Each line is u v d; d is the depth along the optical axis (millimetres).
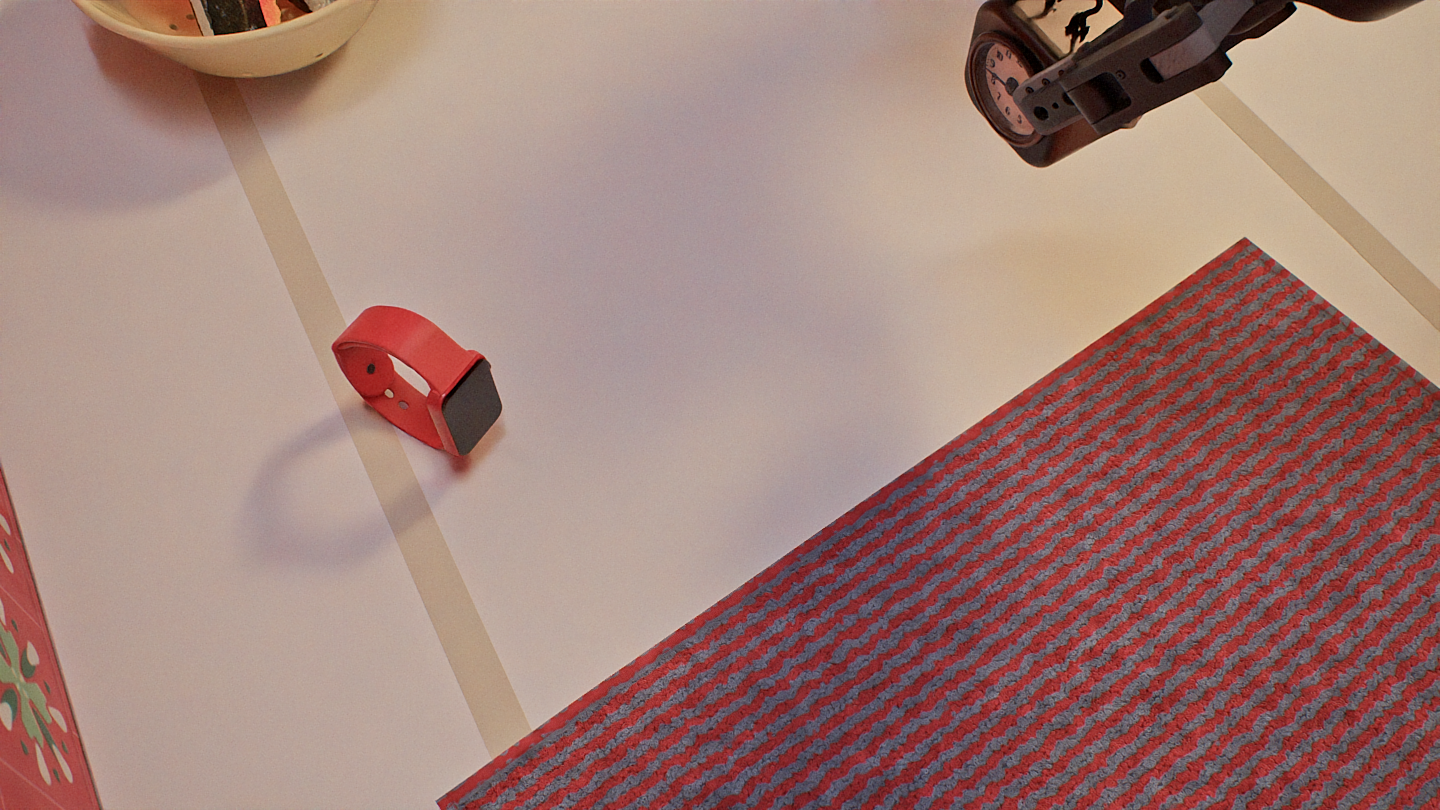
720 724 559
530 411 647
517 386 655
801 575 596
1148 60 457
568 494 623
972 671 571
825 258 699
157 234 708
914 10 803
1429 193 724
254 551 606
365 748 557
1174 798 542
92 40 788
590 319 678
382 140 745
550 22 797
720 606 588
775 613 586
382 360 637
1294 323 672
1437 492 619
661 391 654
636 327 675
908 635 580
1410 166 735
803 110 758
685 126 751
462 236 707
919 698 565
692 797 542
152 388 655
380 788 548
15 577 571
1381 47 786
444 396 581
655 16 800
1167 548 603
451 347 587
